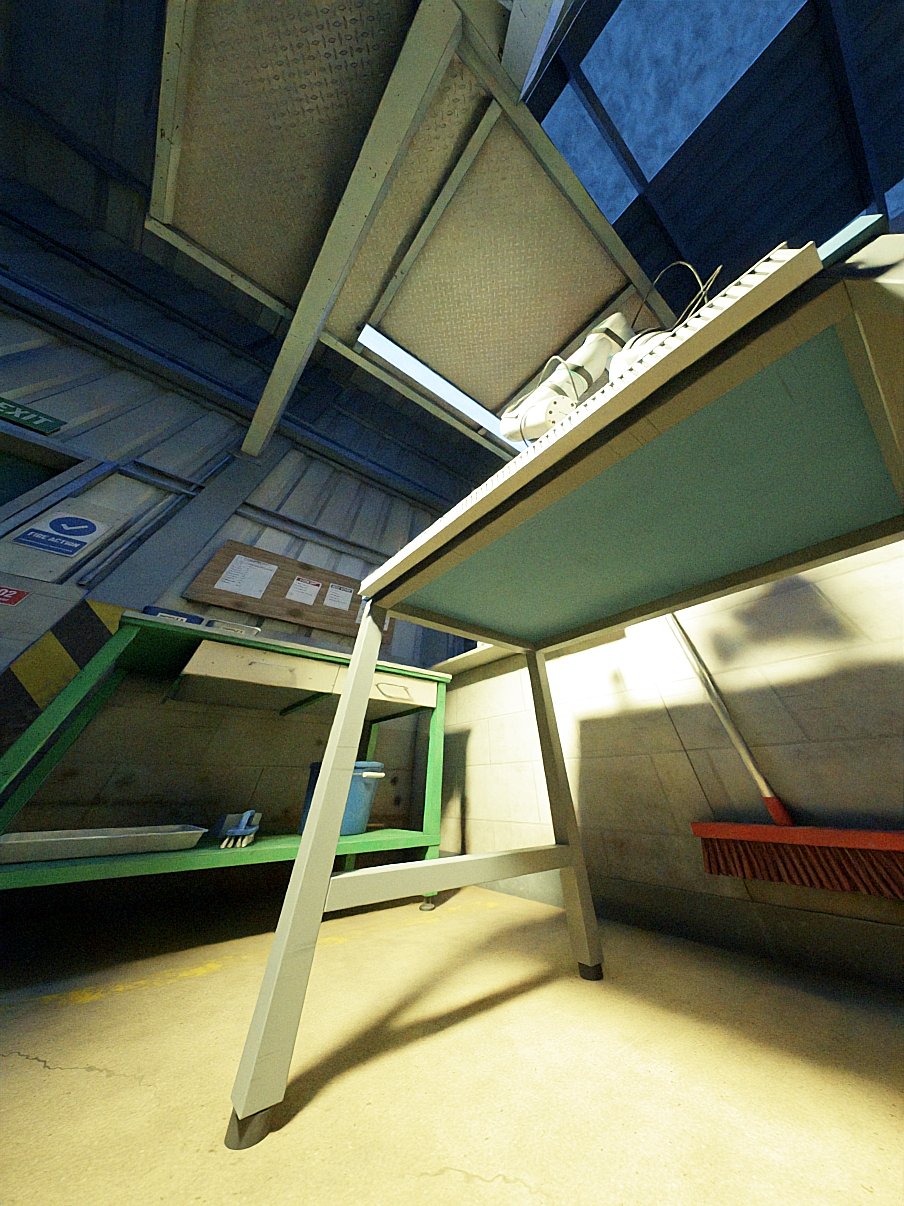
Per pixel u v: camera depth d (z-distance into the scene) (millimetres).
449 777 1534
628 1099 368
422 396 1850
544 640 1074
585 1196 280
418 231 1300
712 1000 538
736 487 542
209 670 986
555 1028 478
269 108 1096
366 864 1402
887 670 735
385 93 968
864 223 295
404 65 931
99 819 1074
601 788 1041
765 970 623
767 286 313
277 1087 348
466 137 1147
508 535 640
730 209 3268
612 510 585
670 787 915
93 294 2535
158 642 1055
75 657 1259
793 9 2481
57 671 1210
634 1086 384
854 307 311
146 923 871
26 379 1846
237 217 1303
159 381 2359
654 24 2491
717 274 580
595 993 559
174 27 950
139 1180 295
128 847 777
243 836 914
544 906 974
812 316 318
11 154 2745
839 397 418
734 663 947
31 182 2859
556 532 634
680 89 2722
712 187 3151
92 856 743
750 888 726
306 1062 422
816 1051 433
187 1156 314
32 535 1403
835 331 357
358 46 1006
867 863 594
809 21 2509
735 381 368
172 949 728
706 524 617
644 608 873
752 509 585
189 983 598
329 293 1356
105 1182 293
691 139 2912
